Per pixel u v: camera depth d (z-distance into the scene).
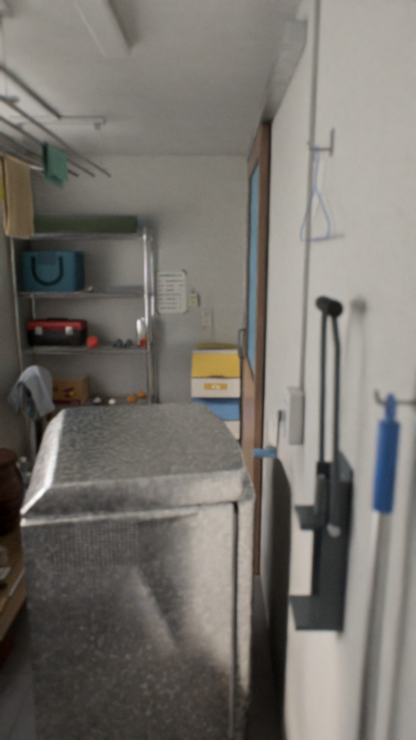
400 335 0.653
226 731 1.639
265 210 2.300
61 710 1.509
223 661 1.585
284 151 1.813
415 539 0.599
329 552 0.898
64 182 3.765
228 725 1.636
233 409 3.700
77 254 3.600
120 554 1.463
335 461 0.847
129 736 1.572
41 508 1.392
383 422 0.591
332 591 0.913
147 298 3.554
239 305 3.931
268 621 2.240
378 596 0.628
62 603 1.443
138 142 3.350
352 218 0.890
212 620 1.549
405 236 0.638
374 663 0.646
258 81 2.148
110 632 1.490
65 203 3.794
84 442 1.701
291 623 1.565
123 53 1.730
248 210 3.096
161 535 1.461
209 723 1.620
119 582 1.464
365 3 0.820
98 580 1.451
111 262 3.876
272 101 1.906
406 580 0.626
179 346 3.999
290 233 1.648
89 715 1.530
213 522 1.485
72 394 3.737
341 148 0.973
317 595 1.010
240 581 1.542
